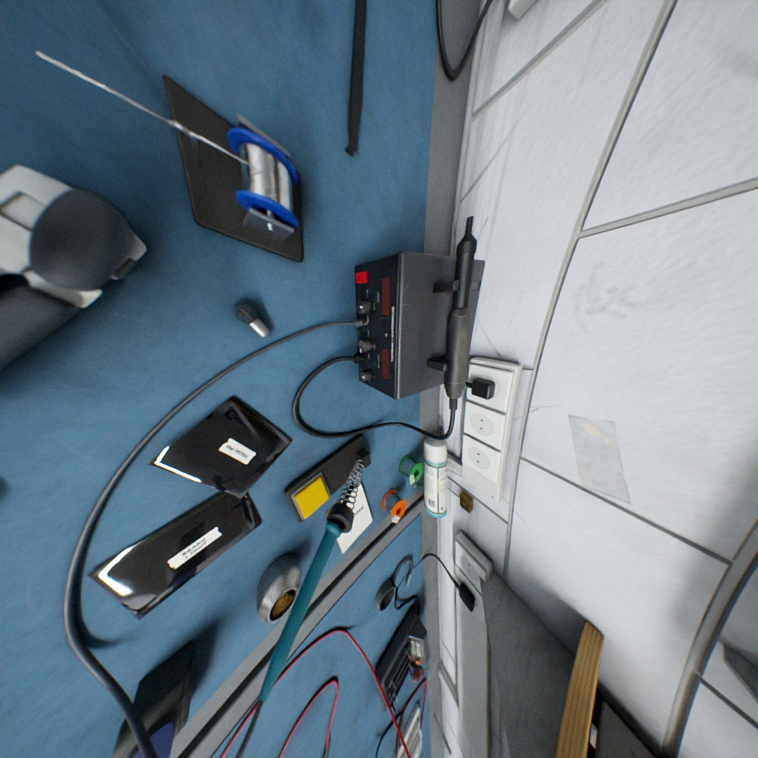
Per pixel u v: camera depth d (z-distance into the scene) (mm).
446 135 417
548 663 548
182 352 267
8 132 203
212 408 296
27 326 201
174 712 336
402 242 411
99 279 198
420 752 1045
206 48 242
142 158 230
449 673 1040
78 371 236
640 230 322
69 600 279
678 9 298
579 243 357
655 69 307
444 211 457
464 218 470
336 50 298
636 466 379
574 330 380
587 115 340
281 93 274
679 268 310
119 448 263
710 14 288
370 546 602
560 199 364
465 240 289
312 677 556
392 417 519
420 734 931
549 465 464
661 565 401
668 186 307
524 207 395
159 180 236
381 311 314
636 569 424
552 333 400
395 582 704
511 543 591
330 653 578
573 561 492
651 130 310
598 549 452
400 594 737
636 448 372
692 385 324
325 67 294
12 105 203
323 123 301
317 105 294
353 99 307
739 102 281
